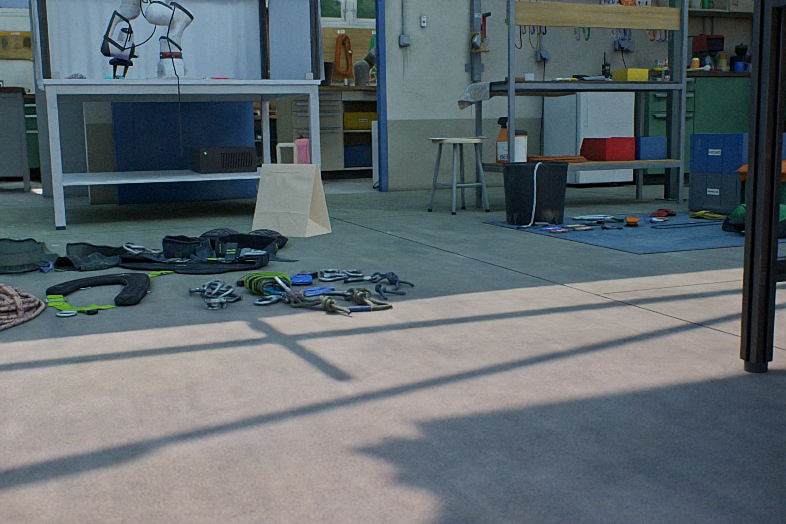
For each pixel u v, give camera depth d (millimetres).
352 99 8578
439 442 1382
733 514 1109
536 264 3140
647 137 5350
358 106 9218
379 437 1409
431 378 1736
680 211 4947
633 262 3149
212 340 2081
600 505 1143
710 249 3441
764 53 1649
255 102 10589
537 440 1383
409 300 2524
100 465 1309
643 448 1341
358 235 4081
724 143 4661
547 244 3664
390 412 1532
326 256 3424
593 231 4069
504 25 7070
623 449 1339
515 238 3877
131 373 1807
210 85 4696
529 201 4300
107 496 1197
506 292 2621
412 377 1745
